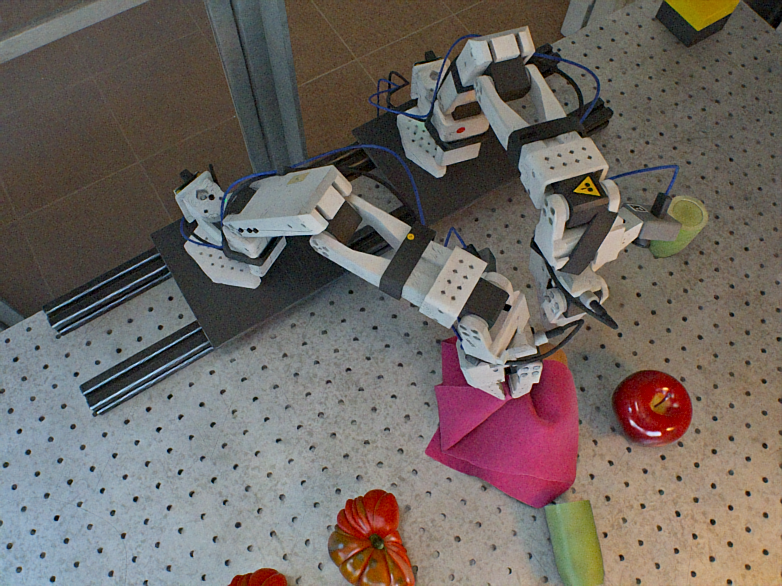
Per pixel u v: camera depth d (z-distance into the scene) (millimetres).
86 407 707
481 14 1985
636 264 783
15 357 728
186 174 694
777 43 922
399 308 757
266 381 721
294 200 526
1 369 722
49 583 638
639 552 657
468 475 685
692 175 833
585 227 504
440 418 692
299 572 646
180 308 753
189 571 645
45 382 717
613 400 676
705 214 724
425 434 701
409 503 673
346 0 2000
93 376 720
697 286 773
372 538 610
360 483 680
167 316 749
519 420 648
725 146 851
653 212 532
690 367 734
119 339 737
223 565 647
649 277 776
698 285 773
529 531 664
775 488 683
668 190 522
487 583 655
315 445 695
